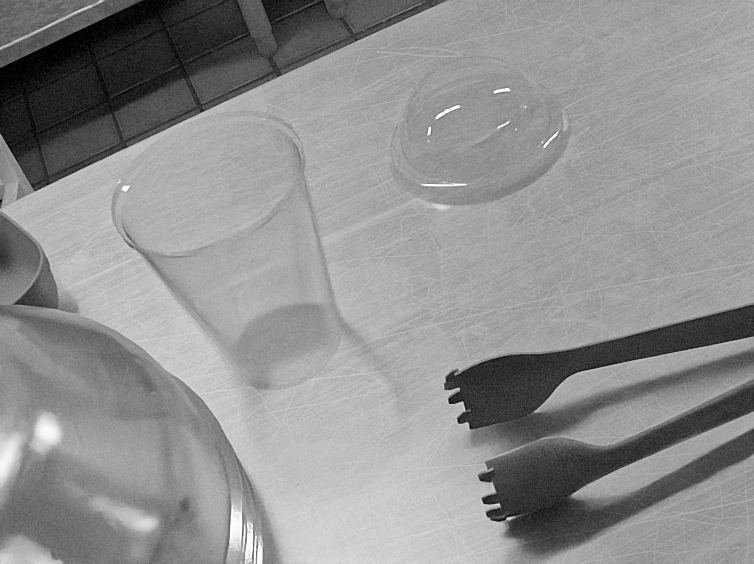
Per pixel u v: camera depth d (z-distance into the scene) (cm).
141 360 56.6
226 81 246.3
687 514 53.1
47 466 49.0
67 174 240.3
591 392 58.8
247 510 57.2
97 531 48.9
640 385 58.2
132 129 244.2
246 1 237.9
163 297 70.9
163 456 52.4
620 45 74.9
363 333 65.1
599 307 62.0
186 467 53.0
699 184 65.6
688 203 65.0
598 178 67.9
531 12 79.3
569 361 57.8
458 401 58.5
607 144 69.5
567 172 68.9
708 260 62.1
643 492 54.5
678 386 57.6
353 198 72.1
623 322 61.0
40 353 52.9
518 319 62.9
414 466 58.7
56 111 255.9
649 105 70.7
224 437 58.6
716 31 73.4
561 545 53.8
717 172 65.9
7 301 73.6
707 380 57.4
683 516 53.1
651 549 52.5
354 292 67.2
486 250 66.6
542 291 63.7
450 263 66.7
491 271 65.5
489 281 65.1
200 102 244.2
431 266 66.9
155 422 53.4
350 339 65.0
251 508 57.4
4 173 217.8
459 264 66.5
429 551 55.4
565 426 57.9
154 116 245.1
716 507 53.0
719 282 61.0
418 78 77.9
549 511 55.1
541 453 52.5
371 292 66.8
